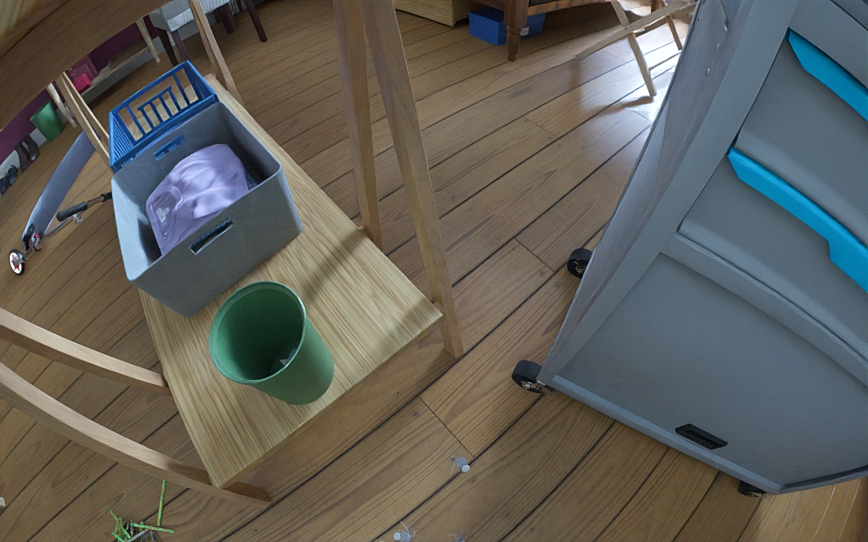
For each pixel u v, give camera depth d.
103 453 0.289
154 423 0.676
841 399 0.219
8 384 0.180
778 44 0.102
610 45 1.499
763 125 0.150
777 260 0.204
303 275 0.621
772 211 0.183
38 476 0.557
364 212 0.630
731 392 0.347
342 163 1.062
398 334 0.557
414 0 1.604
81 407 0.684
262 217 0.568
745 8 0.108
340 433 0.672
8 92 0.104
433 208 0.448
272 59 1.542
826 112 0.110
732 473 0.474
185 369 0.537
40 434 0.627
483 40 1.489
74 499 0.549
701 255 0.243
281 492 0.610
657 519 0.533
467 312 0.793
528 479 0.609
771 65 0.114
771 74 0.124
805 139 0.133
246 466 0.457
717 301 0.274
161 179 0.690
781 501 0.479
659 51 1.509
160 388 0.522
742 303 0.255
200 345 0.559
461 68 1.338
